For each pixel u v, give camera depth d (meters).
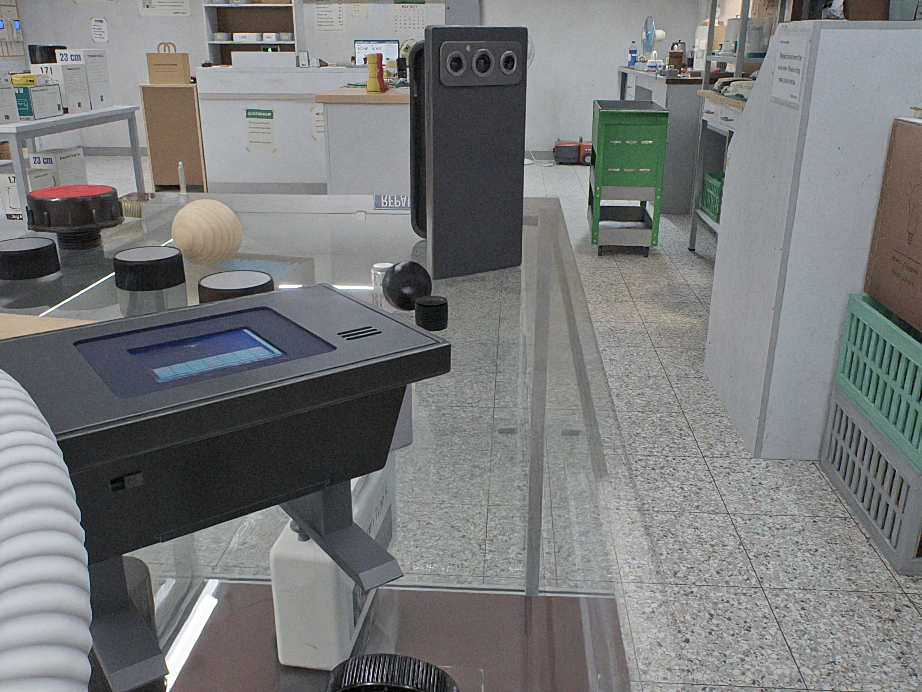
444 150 0.543
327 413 0.236
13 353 0.226
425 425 2.543
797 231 2.118
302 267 3.196
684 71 6.419
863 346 2.039
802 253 2.137
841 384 2.162
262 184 6.341
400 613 0.997
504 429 0.941
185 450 0.214
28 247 0.576
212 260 0.604
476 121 0.550
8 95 3.667
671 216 5.577
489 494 2.156
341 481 0.246
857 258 2.132
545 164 7.921
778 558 1.891
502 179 0.575
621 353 3.131
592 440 2.448
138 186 4.809
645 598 1.755
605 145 4.299
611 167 4.334
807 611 1.715
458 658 0.924
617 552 1.912
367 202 3.880
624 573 1.837
